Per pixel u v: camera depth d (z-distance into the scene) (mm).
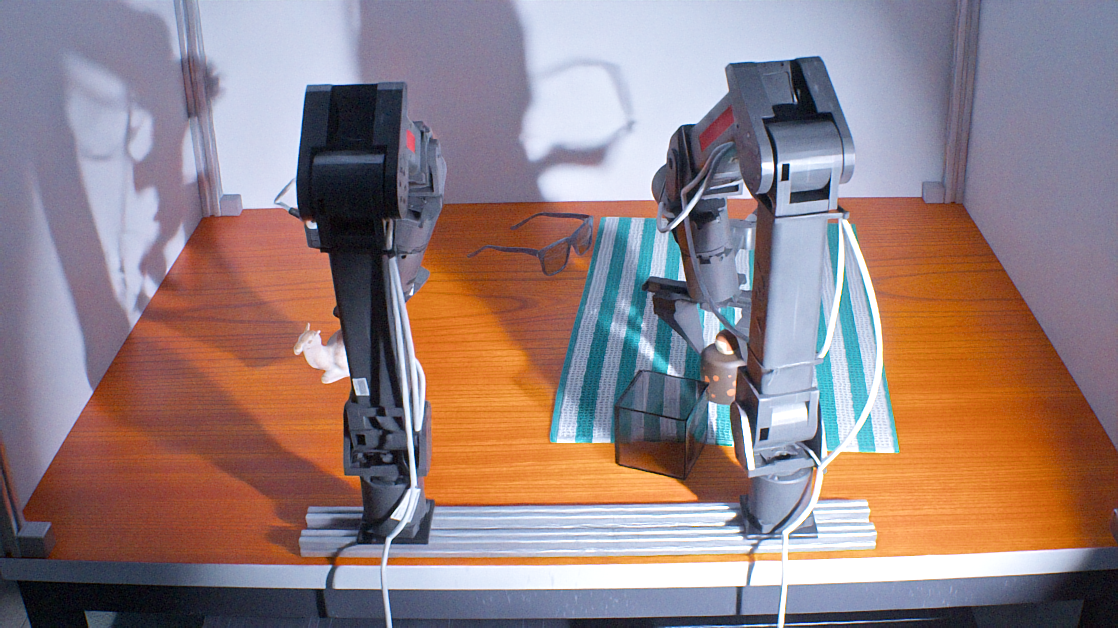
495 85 1987
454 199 2072
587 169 2044
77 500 1374
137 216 1754
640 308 1730
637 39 1949
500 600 1296
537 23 1942
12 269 1350
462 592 1293
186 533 1320
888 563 1253
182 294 1818
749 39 1943
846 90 1974
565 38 1951
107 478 1412
